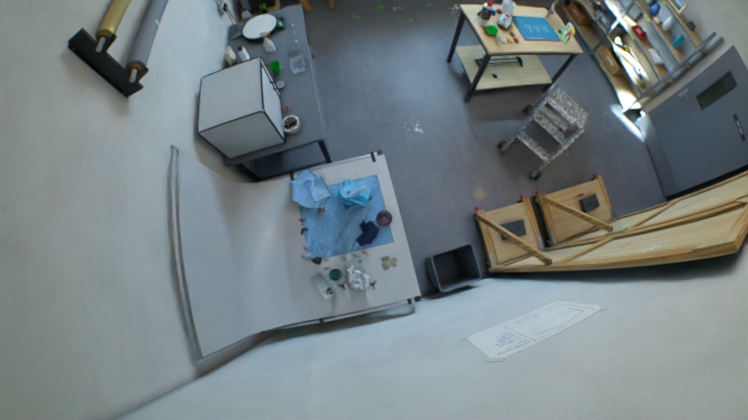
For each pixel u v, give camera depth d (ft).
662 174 7.947
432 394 1.842
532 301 3.521
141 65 2.551
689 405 0.417
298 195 5.475
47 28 1.039
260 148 5.824
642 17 6.451
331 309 5.341
